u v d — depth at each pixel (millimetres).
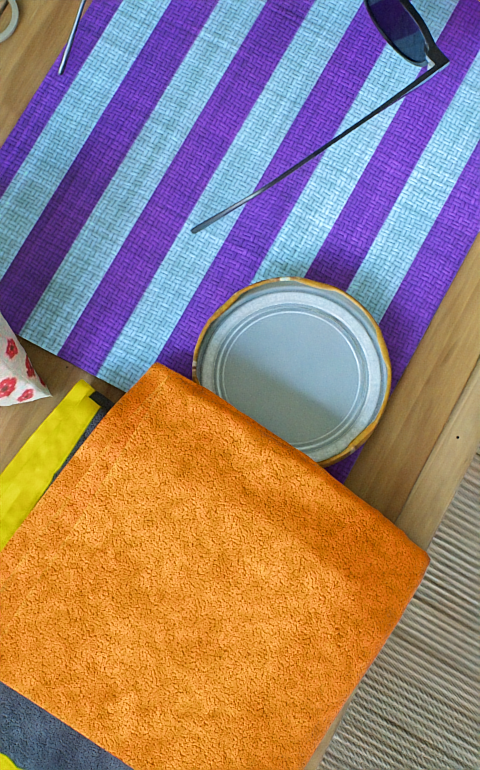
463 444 788
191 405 765
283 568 741
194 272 802
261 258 804
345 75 828
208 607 737
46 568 741
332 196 812
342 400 786
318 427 782
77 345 792
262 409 784
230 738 723
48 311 797
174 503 748
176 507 748
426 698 1075
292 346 792
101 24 835
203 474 753
